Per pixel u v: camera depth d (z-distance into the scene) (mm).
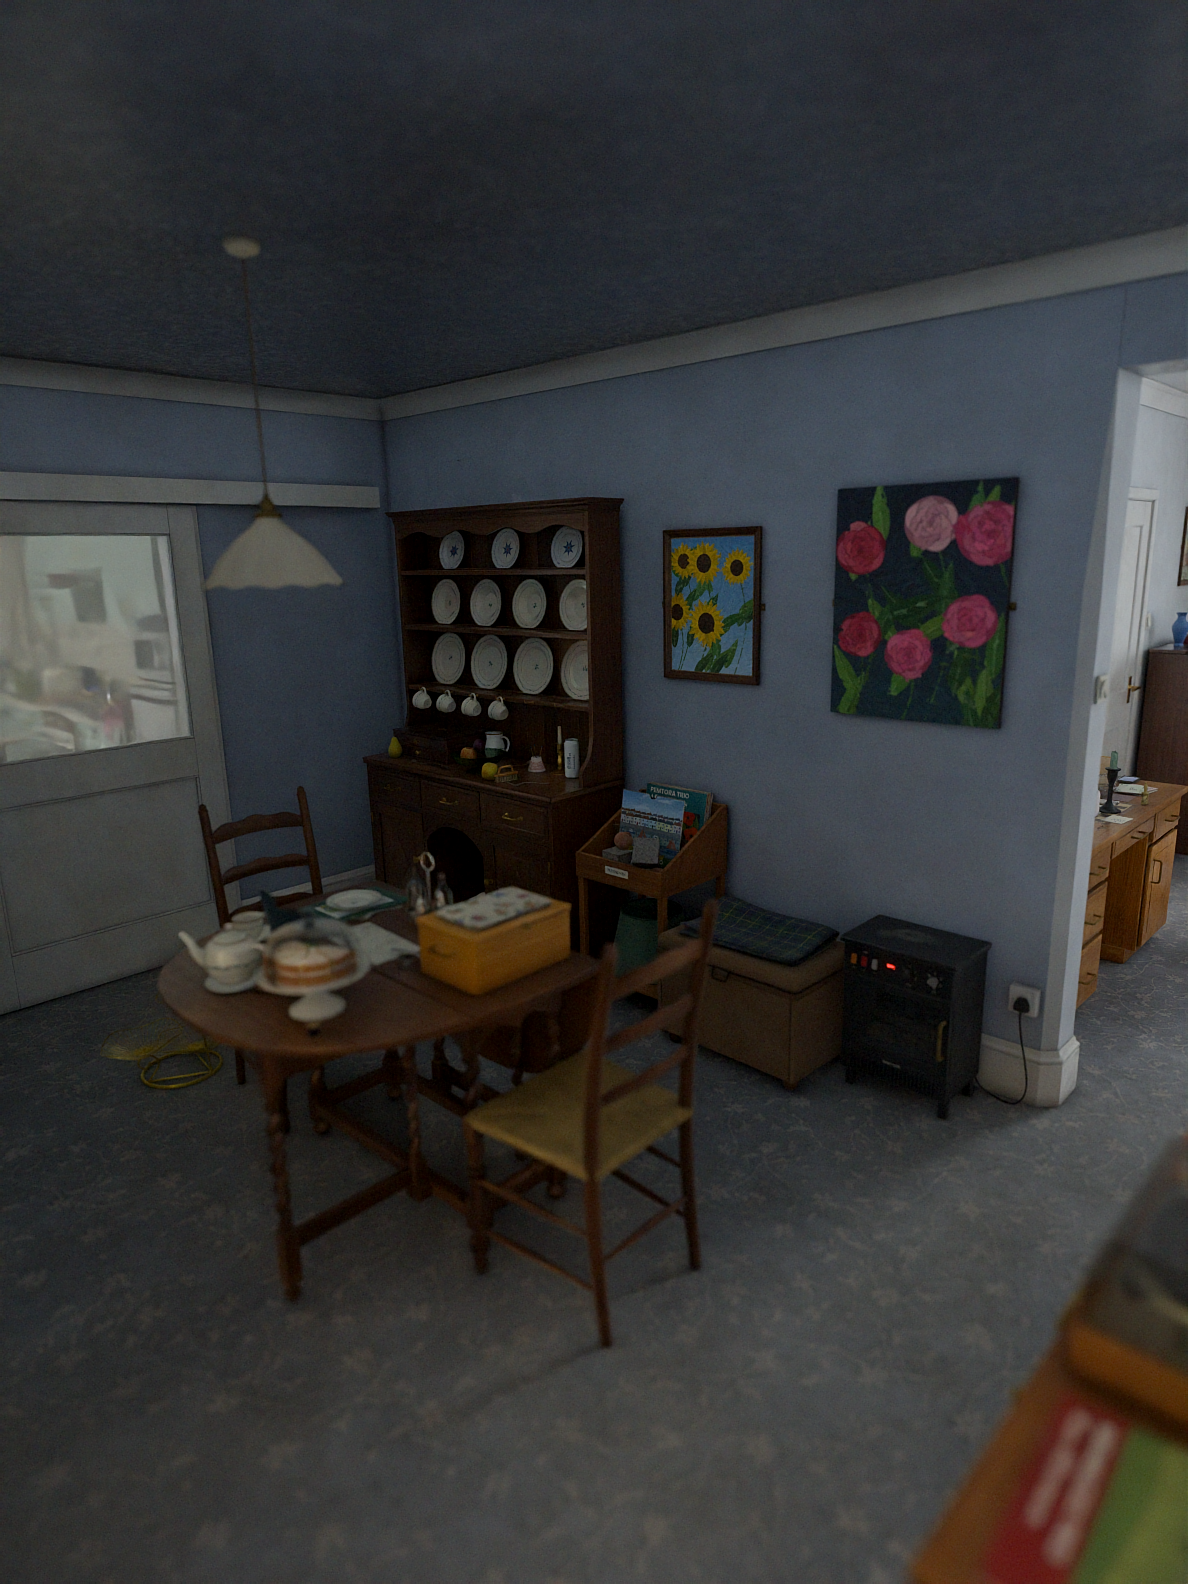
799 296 3090
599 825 4183
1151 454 5212
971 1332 2320
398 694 5315
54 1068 3630
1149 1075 3427
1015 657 3045
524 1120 2413
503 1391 2183
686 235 2476
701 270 2784
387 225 2356
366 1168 2994
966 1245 2610
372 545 5064
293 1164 3021
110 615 4148
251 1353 2302
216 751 4555
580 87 1683
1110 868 4304
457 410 4597
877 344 3161
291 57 1563
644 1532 1861
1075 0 1446
